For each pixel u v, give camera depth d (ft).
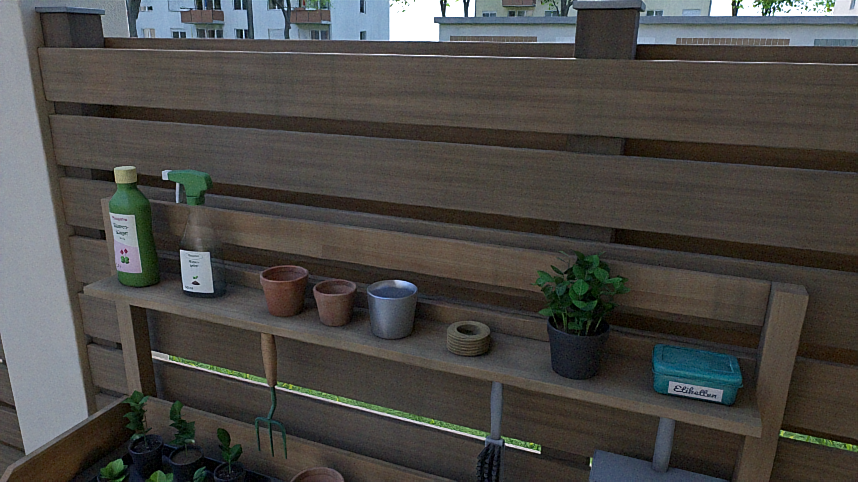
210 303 3.985
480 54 3.750
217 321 3.837
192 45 4.516
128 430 4.930
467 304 3.838
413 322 3.757
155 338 4.982
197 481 3.945
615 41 3.173
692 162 3.136
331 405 4.496
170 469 4.599
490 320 3.630
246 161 4.168
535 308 4.070
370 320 3.775
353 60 3.675
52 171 4.849
